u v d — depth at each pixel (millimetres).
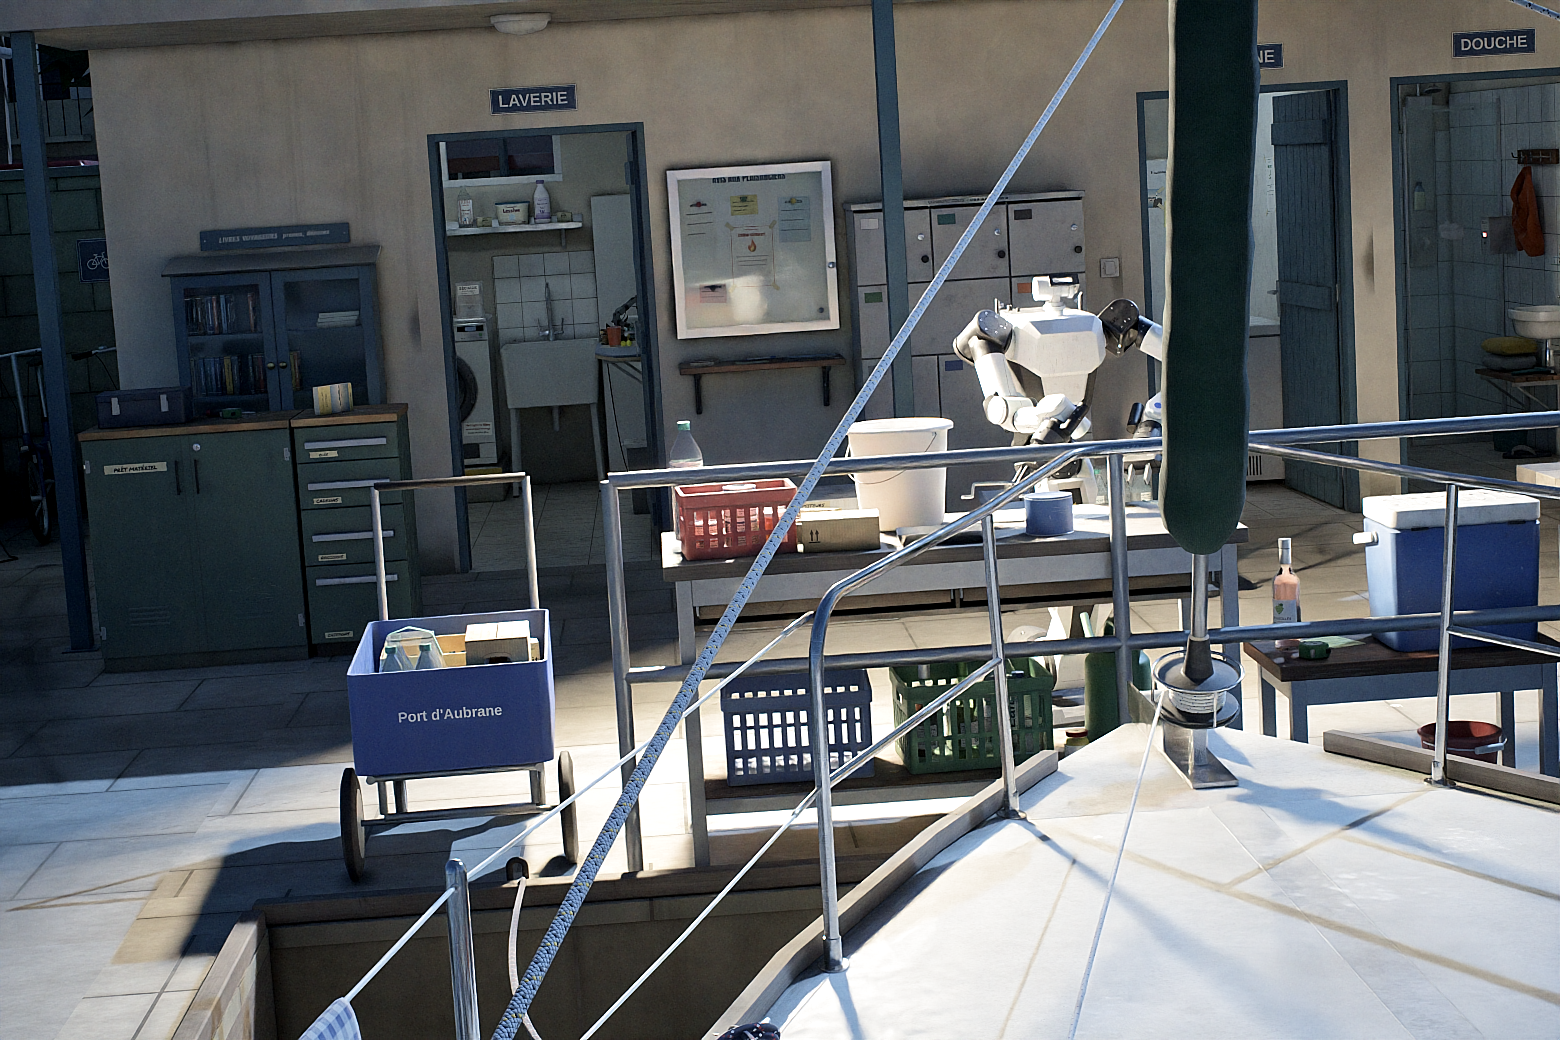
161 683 9667
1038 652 6453
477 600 11158
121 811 7657
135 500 9843
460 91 11680
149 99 11607
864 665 6433
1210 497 5179
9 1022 5722
